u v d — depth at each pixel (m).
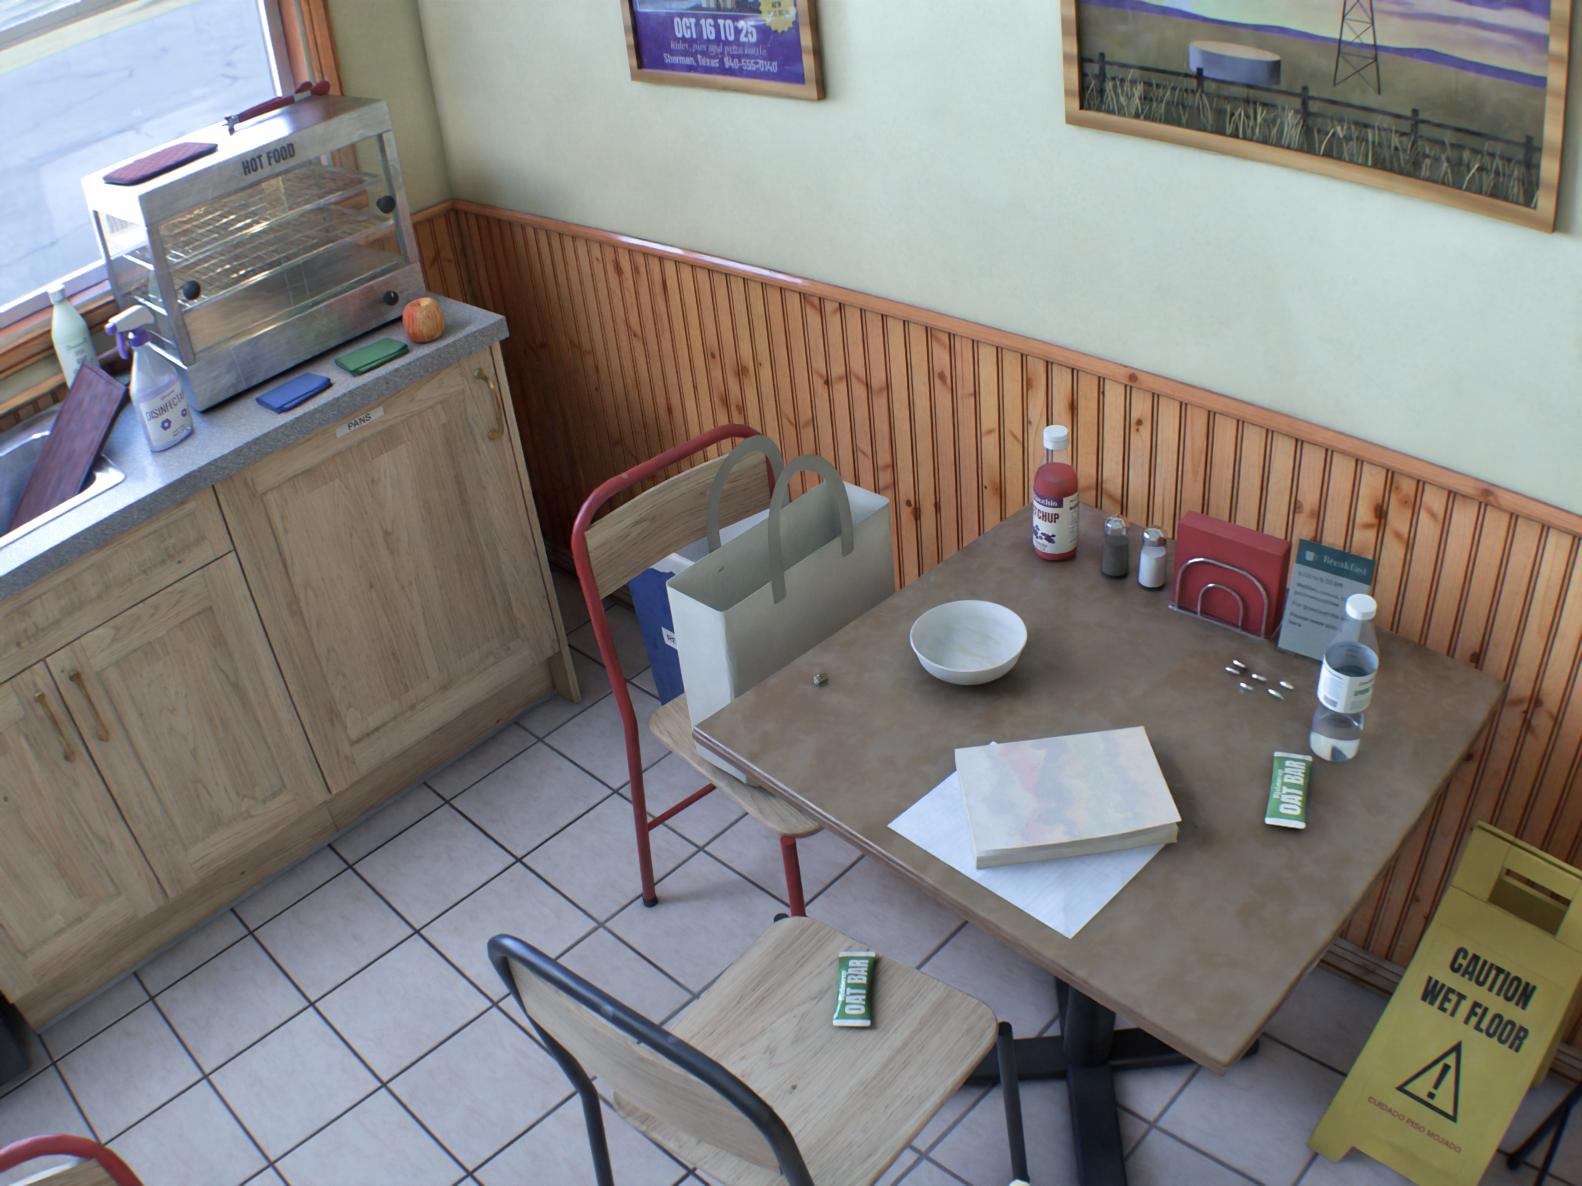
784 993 1.560
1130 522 1.841
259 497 2.092
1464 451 1.436
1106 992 1.173
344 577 2.273
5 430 2.214
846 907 2.253
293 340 2.190
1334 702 1.340
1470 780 1.630
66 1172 1.004
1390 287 1.414
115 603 1.941
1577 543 1.365
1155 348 1.717
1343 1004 1.912
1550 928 1.434
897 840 1.378
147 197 1.890
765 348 2.309
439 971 2.203
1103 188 1.652
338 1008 2.138
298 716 2.299
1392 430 1.502
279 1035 2.087
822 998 1.548
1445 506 1.490
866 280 2.052
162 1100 1.960
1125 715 1.500
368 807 2.555
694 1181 1.806
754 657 1.748
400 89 2.625
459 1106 1.950
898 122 1.846
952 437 2.083
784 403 2.344
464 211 2.796
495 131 2.588
